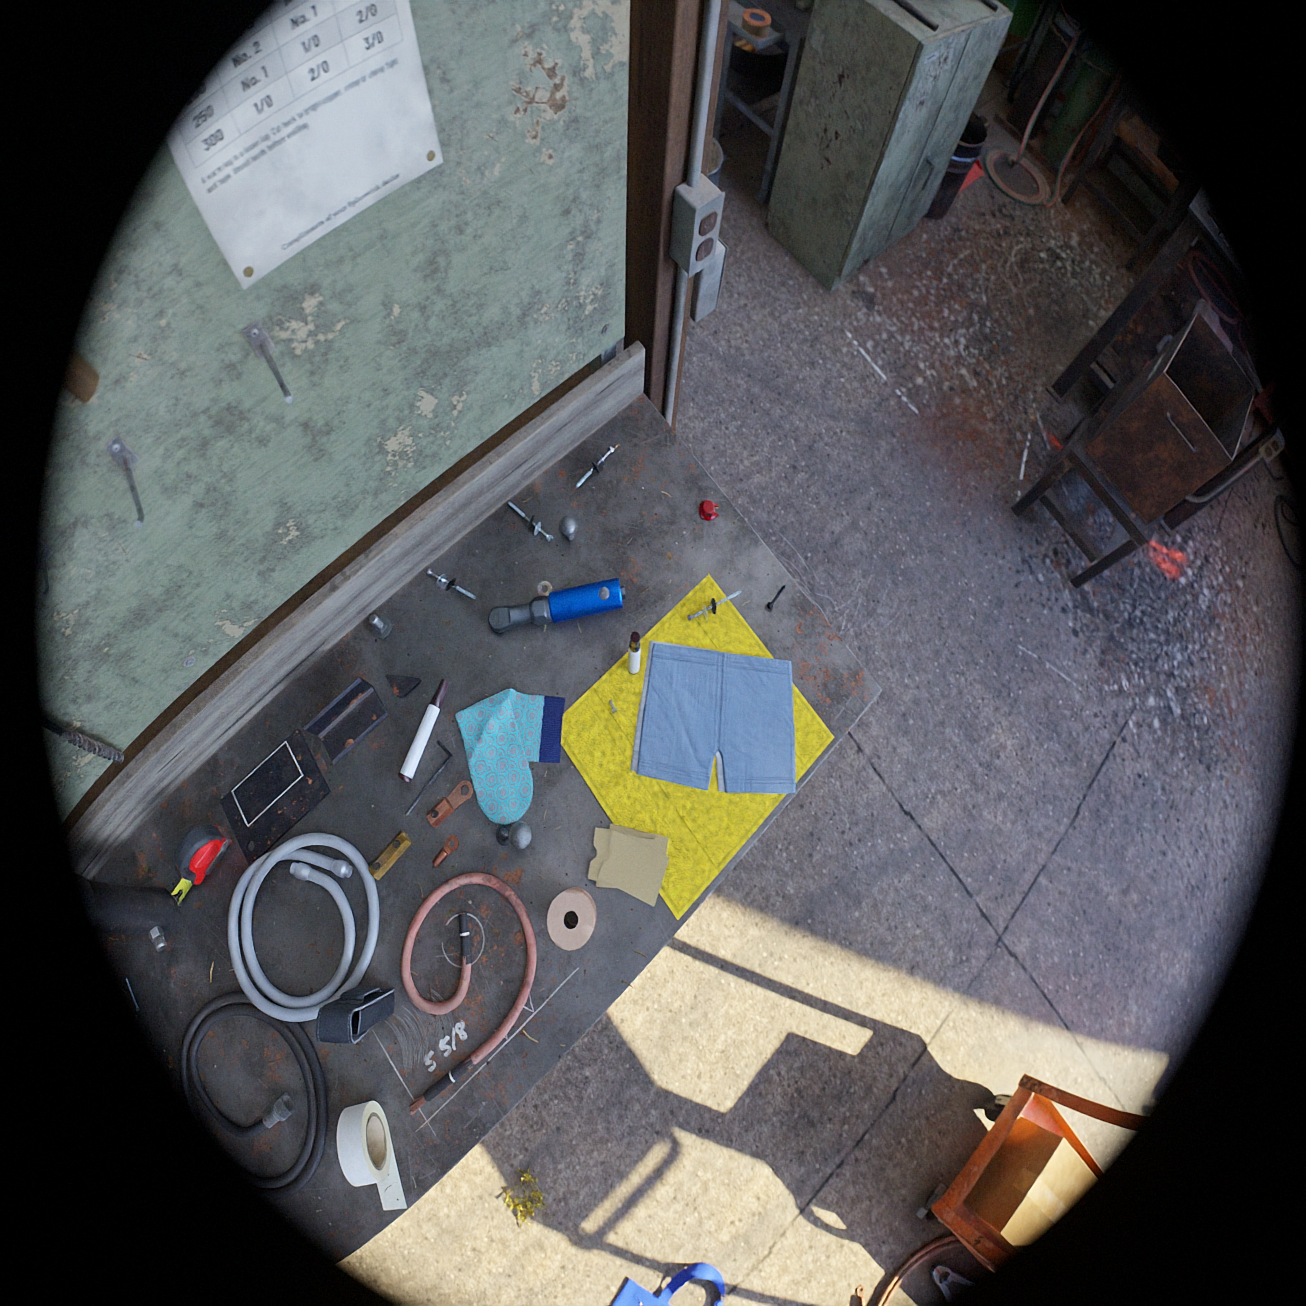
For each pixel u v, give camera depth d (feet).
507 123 1.752
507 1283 4.103
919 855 5.512
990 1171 4.199
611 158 2.165
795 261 7.764
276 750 2.633
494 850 2.620
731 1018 4.948
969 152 7.354
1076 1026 5.090
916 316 7.667
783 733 2.871
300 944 2.408
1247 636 6.665
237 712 2.569
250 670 2.459
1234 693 6.381
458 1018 2.390
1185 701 6.277
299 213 1.459
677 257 2.716
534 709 2.822
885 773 5.732
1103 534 6.878
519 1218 4.271
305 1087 2.226
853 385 7.183
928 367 7.401
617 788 2.739
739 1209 4.460
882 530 6.579
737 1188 4.515
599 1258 4.249
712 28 1.903
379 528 3.083
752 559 3.181
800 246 7.603
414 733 2.745
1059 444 7.243
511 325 2.406
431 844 2.601
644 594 3.064
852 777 5.693
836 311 7.544
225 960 2.342
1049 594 6.531
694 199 2.440
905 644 6.175
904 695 5.999
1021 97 8.959
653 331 3.156
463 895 2.548
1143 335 7.214
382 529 3.083
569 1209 4.360
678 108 2.155
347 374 1.960
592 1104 4.642
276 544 2.213
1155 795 5.887
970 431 7.144
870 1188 4.568
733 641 3.012
